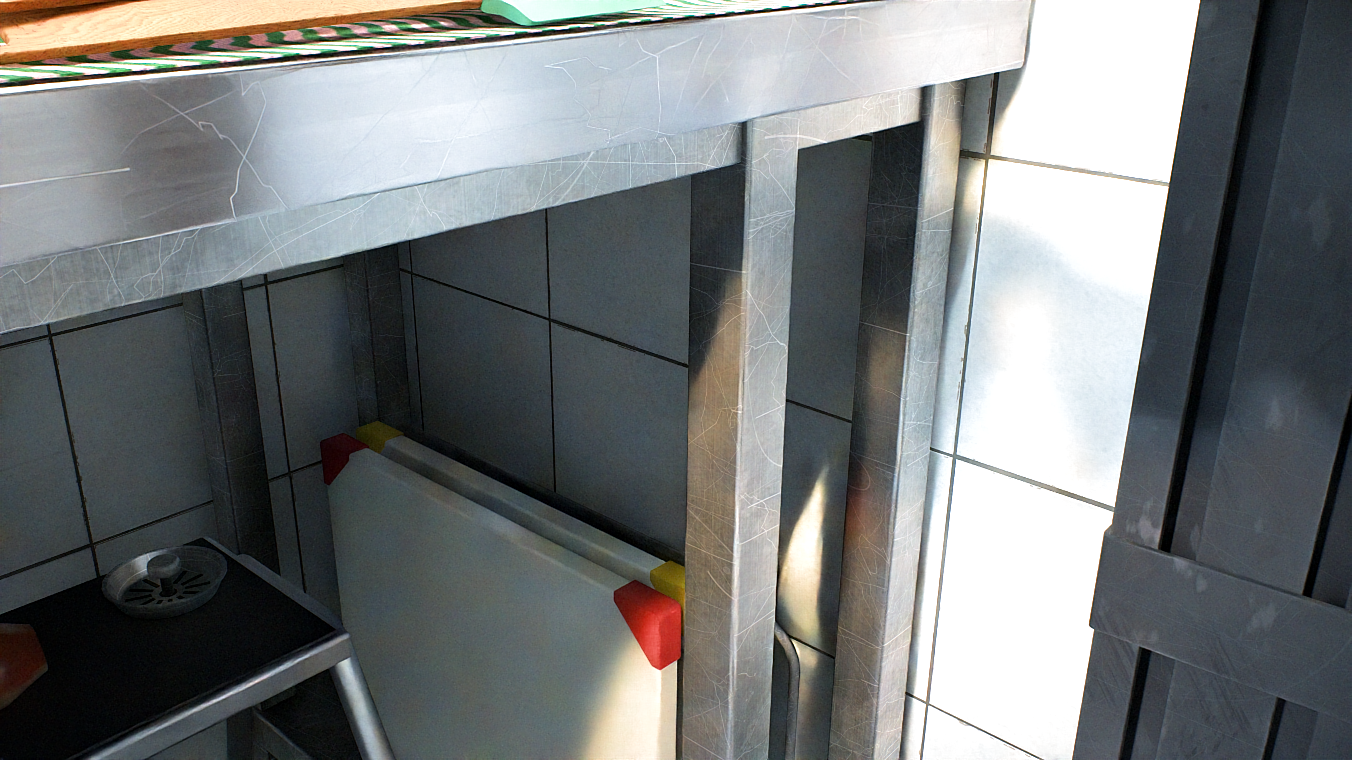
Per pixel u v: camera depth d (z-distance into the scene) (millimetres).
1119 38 651
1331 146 226
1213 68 235
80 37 326
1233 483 256
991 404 769
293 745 1135
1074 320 714
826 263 828
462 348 1151
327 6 380
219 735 1237
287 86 354
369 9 387
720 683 694
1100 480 732
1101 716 293
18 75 305
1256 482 253
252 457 1095
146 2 347
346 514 1045
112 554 1097
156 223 336
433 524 951
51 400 1019
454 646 981
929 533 832
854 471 794
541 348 1069
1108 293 695
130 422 1076
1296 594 254
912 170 701
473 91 404
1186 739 280
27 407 1006
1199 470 269
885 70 583
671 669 816
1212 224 243
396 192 435
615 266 973
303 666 798
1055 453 748
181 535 1144
